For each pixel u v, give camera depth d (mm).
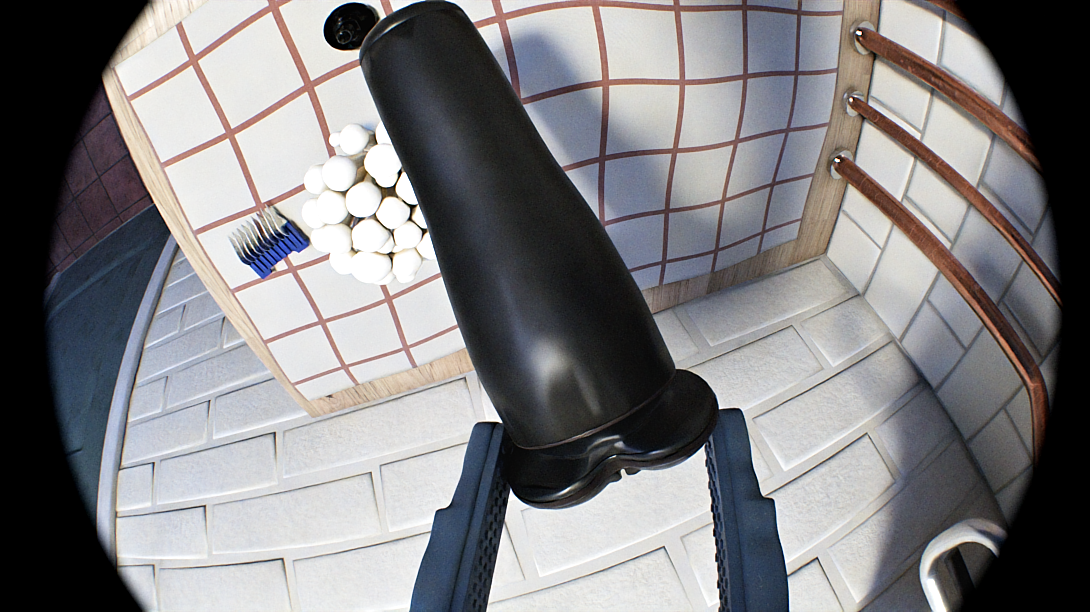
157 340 545
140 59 148
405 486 383
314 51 207
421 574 100
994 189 234
